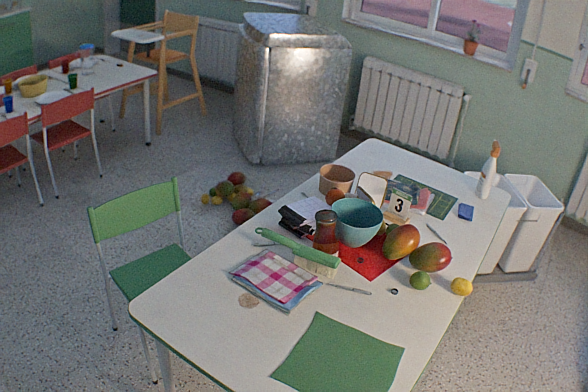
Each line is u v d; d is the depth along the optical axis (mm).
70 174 2988
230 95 4454
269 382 1119
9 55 3980
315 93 3120
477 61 3001
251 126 3164
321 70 3036
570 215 3050
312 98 3134
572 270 2650
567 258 2758
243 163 3346
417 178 2098
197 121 3879
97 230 1623
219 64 4244
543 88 2823
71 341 1842
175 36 3363
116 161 3196
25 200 2670
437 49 3169
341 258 1561
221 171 3221
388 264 1558
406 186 1970
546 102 2850
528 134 3026
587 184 2770
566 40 2580
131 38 3157
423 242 1690
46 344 1795
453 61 3138
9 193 2710
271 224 1689
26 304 1964
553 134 2909
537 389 1850
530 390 1846
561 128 2855
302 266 1505
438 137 3329
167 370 1434
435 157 3548
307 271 1480
